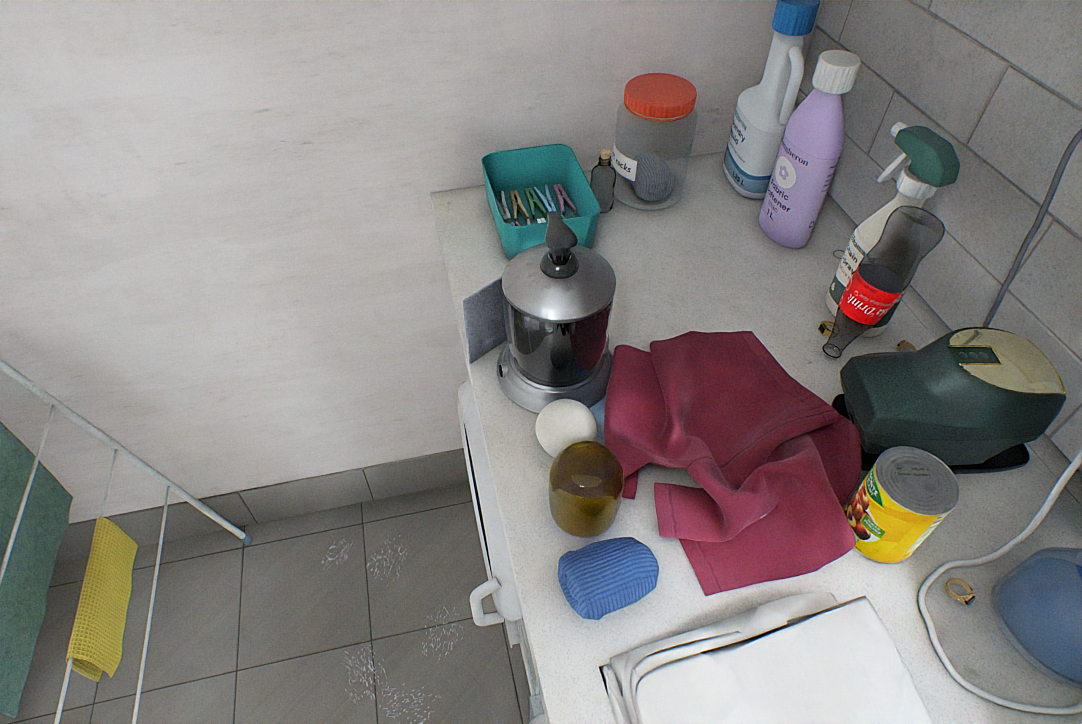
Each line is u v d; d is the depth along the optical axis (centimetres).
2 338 116.9
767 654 61.2
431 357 144.5
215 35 89.8
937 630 64.9
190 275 116.1
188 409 139.6
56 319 116.5
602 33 101.4
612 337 91.3
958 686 61.5
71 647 108.2
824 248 103.2
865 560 69.7
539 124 110.1
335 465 164.8
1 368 113.8
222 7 87.6
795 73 96.2
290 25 91.0
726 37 106.3
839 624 60.7
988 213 82.2
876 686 56.5
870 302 79.4
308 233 115.3
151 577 164.7
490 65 101.2
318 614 158.2
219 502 163.9
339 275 123.3
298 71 95.6
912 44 89.3
